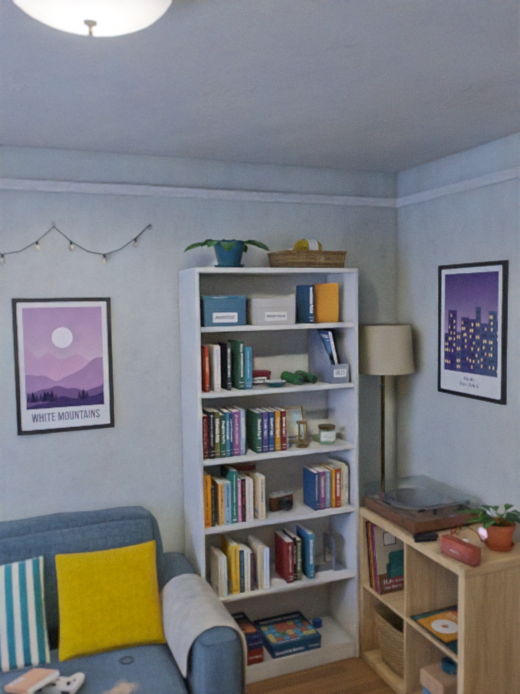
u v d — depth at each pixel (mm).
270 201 3095
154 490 2974
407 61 1766
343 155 2922
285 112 2233
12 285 2687
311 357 3150
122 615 2403
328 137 2590
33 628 2323
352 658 3085
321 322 3020
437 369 3107
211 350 2802
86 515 2629
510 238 2619
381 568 2940
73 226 2764
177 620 2350
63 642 2335
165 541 3010
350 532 3092
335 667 3012
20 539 2505
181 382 2958
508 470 2684
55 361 2760
